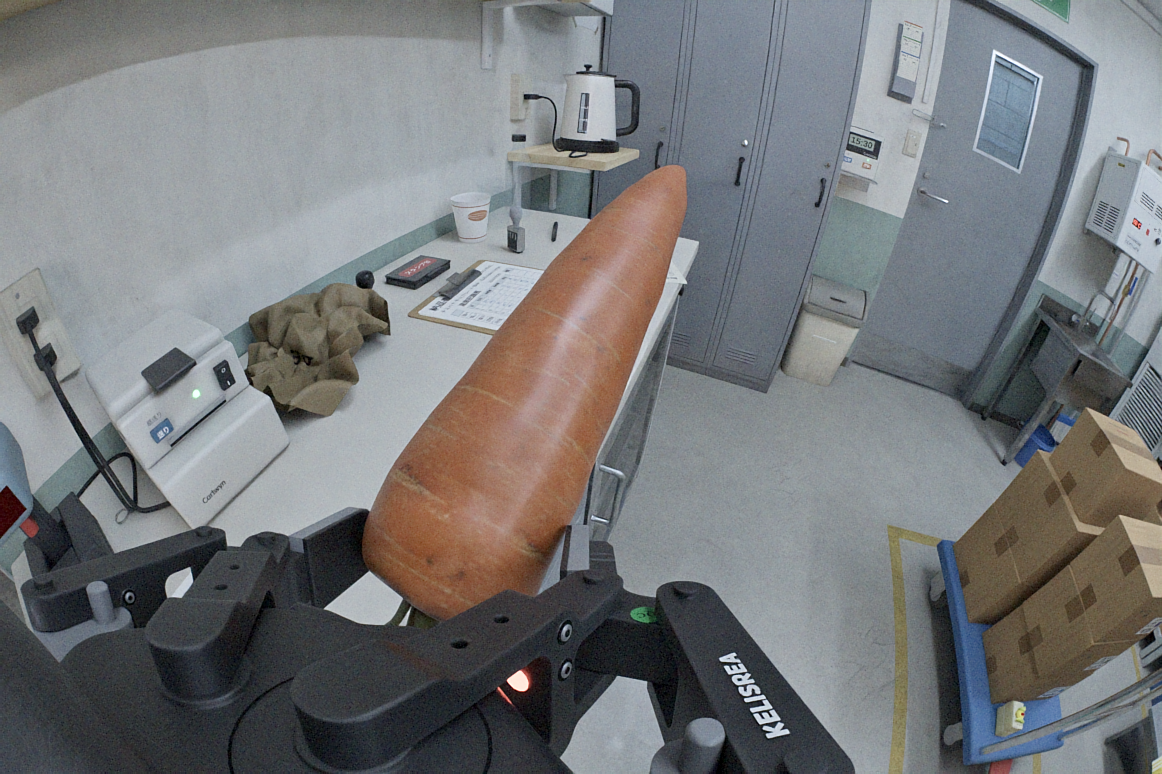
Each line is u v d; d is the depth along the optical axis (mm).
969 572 852
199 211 384
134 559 58
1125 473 407
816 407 1771
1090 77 646
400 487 112
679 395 1787
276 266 530
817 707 807
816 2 897
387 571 102
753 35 1054
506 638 53
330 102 504
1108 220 831
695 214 1512
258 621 54
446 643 50
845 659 902
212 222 408
